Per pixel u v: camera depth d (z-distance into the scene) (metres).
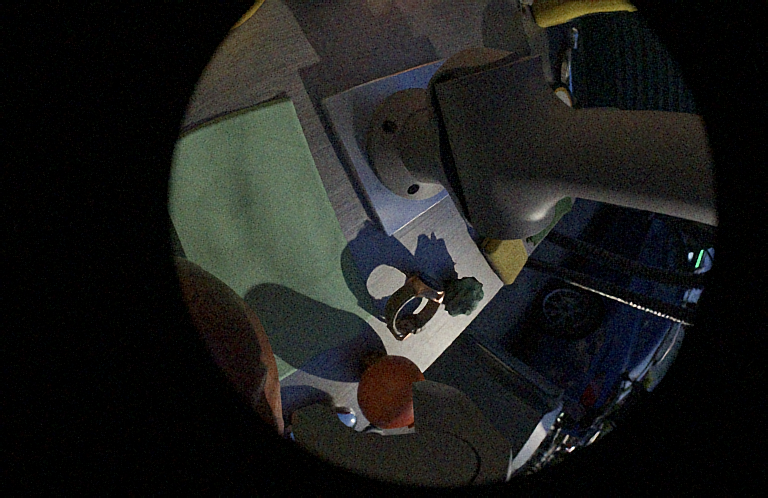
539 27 0.346
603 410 2.387
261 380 0.116
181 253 0.141
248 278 0.177
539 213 0.152
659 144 0.082
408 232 0.272
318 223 0.206
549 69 0.385
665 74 0.396
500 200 0.147
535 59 0.117
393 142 0.202
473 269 0.366
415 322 0.290
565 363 2.039
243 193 0.162
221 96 0.142
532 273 2.503
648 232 2.874
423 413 0.139
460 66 0.126
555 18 0.311
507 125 0.122
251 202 0.167
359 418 0.284
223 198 0.156
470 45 0.270
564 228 2.803
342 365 0.252
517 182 0.133
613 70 0.473
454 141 0.146
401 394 0.227
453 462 0.076
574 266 3.374
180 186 0.134
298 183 0.189
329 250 0.217
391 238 0.259
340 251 0.225
